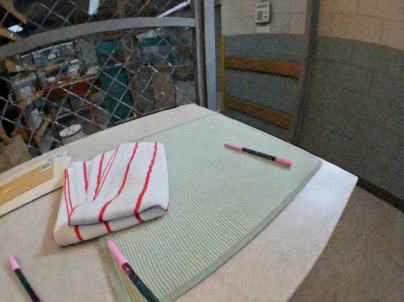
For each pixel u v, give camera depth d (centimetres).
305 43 107.7
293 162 29.5
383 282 59.7
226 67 209.2
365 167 119.6
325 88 126.6
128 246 16.8
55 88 210.2
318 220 19.4
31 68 138.7
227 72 211.6
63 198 20.2
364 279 65.2
